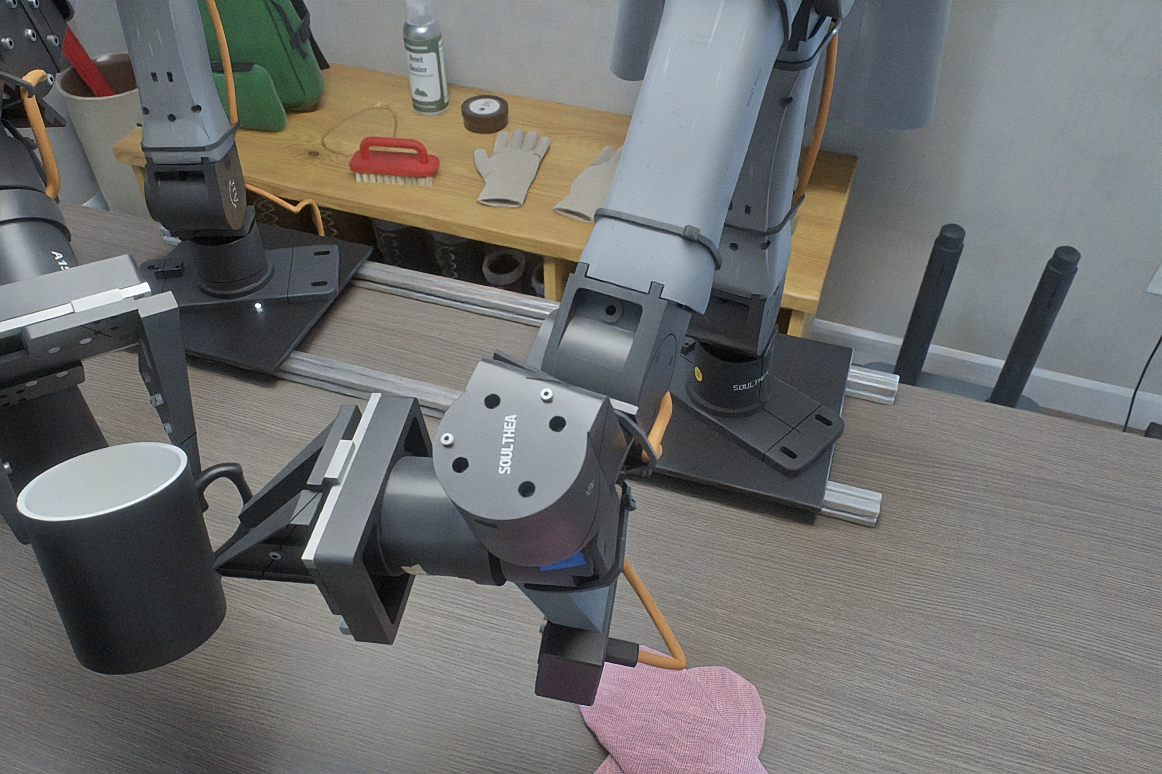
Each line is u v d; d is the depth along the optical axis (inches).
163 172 30.94
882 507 29.65
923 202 66.33
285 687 25.42
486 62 70.81
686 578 27.83
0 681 25.53
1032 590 27.51
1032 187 62.93
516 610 27.08
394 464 17.85
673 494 30.03
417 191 62.54
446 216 60.54
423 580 27.79
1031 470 30.70
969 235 66.80
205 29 63.58
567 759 24.03
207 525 29.19
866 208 68.15
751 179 23.69
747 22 17.15
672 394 31.17
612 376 17.49
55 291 18.54
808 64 20.91
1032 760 23.98
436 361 34.33
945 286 61.16
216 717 24.82
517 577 17.28
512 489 14.09
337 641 26.39
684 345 32.27
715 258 18.20
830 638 26.44
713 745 23.61
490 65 70.87
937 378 70.16
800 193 25.48
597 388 17.61
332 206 63.06
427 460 17.98
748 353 28.90
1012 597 27.35
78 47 76.51
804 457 29.21
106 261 19.15
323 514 16.93
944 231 58.96
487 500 14.07
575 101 70.45
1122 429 72.16
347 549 16.31
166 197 30.99
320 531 16.67
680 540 28.78
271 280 35.34
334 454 17.65
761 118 22.37
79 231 39.97
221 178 31.04
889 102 52.19
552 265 60.72
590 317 18.04
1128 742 24.29
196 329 34.01
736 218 24.71
